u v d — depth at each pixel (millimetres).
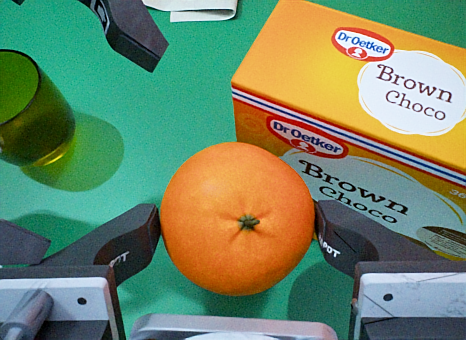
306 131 192
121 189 363
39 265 146
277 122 197
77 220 354
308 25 196
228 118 388
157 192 360
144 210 185
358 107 175
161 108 397
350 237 163
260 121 205
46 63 429
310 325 104
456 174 167
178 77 411
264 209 169
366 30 192
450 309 119
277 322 105
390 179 194
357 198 229
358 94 178
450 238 218
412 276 118
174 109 396
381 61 184
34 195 366
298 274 323
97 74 419
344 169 207
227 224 167
